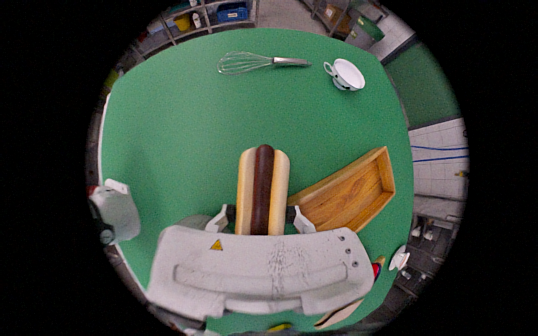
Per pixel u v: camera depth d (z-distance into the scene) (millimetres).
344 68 257
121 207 138
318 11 1016
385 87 335
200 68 222
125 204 153
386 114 320
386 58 907
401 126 340
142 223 185
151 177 198
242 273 67
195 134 222
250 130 242
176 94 212
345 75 269
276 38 258
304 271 72
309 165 260
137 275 152
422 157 890
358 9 539
